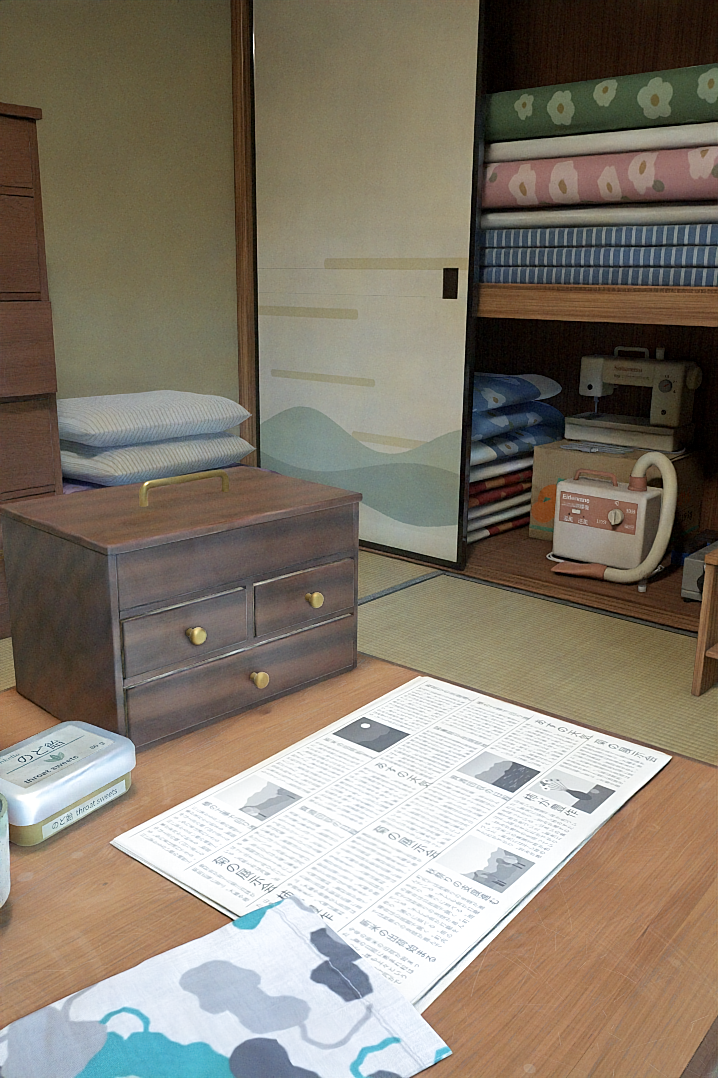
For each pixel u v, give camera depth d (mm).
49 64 2533
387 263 2758
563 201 2511
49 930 640
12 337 2061
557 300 2508
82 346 2763
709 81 2203
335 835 747
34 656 957
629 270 2466
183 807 783
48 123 2561
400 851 727
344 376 2950
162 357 2986
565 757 875
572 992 591
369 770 847
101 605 839
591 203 2508
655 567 2643
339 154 2795
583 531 2819
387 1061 534
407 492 2876
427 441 2789
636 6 2986
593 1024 566
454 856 722
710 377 3060
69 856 722
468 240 2567
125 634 841
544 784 827
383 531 2970
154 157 2832
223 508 946
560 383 3413
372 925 644
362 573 2783
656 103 2300
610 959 620
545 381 3250
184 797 806
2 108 1983
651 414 3008
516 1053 544
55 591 897
